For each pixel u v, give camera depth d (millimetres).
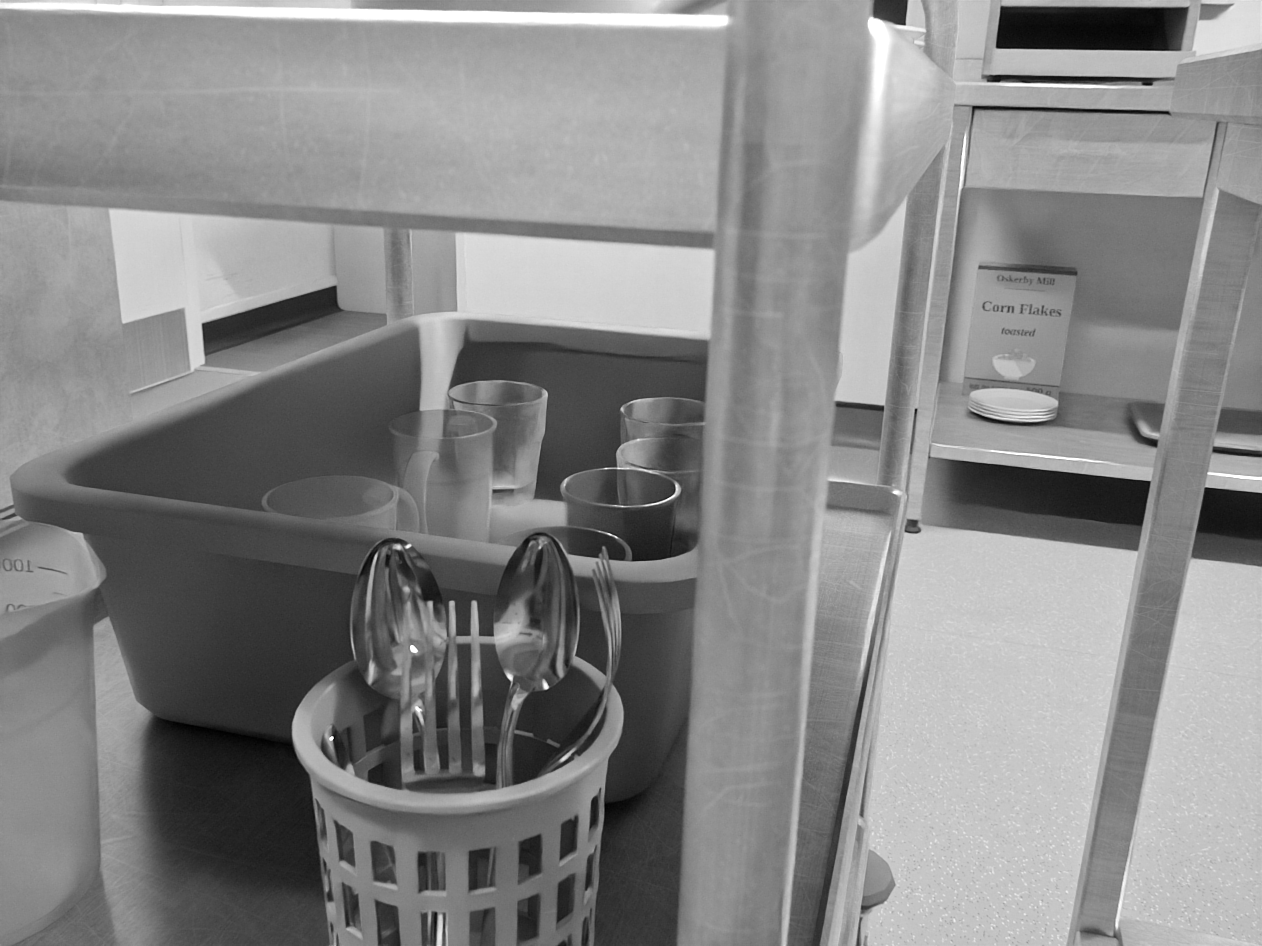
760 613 223
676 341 965
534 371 1002
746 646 225
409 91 237
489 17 229
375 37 236
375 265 4491
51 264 2119
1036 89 2073
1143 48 2296
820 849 542
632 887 512
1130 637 897
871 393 2968
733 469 216
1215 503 2656
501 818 351
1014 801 1501
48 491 557
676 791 583
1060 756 1607
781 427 211
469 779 347
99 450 622
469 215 241
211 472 705
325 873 406
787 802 240
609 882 515
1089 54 2055
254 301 4030
